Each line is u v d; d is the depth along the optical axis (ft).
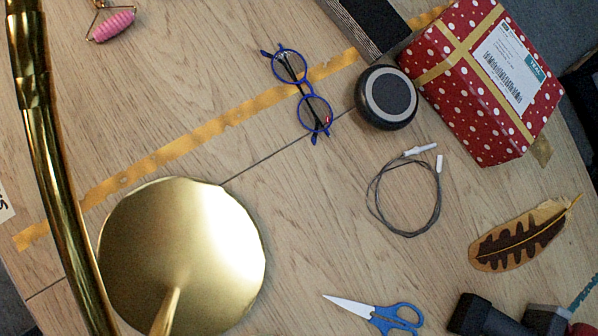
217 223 1.427
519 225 1.746
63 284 1.298
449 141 1.725
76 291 0.407
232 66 1.557
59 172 0.377
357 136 1.628
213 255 1.407
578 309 1.789
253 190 1.505
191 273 1.380
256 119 1.547
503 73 1.498
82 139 1.391
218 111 1.519
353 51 1.682
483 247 1.685
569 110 5.640
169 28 1.523
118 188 1.396
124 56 1.468
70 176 0.393
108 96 1.434
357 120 1.638
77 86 1.412
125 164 1.415
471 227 1.689
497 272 1.684
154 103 1.470
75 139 1.384
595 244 1.876
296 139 1.571
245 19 1.598
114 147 1.414
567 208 1.843
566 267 1.800
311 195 1.550
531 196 1.797
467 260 1.662
